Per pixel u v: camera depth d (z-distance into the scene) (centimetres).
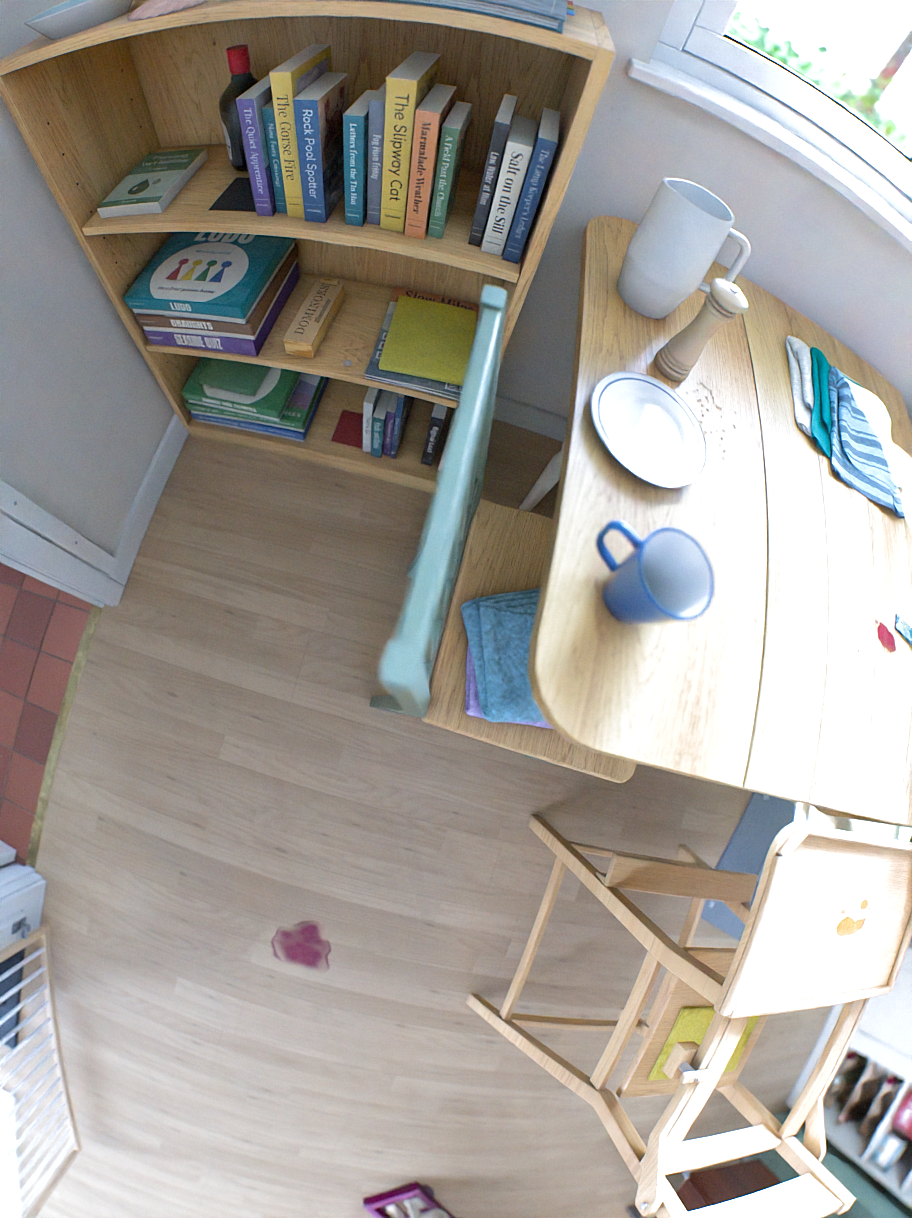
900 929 37.5
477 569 76.3
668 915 107.5
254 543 123.9
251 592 121.8
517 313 59.2
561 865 94.1
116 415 95.6
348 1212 89.4
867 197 27.5
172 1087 98.5
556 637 44.7
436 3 19.8
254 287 73.7
